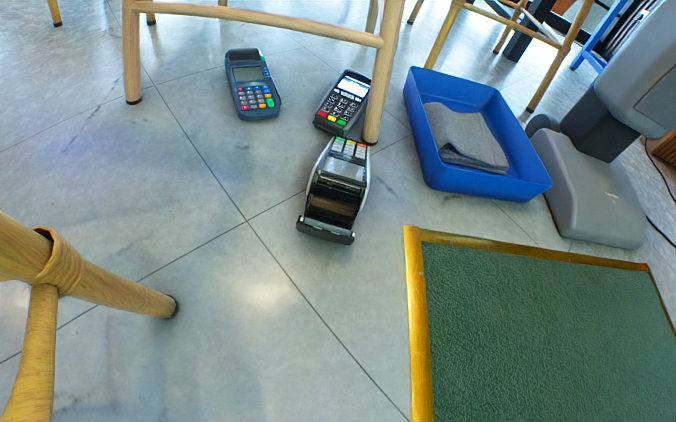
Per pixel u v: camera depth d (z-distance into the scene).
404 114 0.634
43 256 0.107
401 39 0.904
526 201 0.537
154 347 0.281
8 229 0.085
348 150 0.464
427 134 0.512
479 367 0.338
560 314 0.408
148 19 0.661
